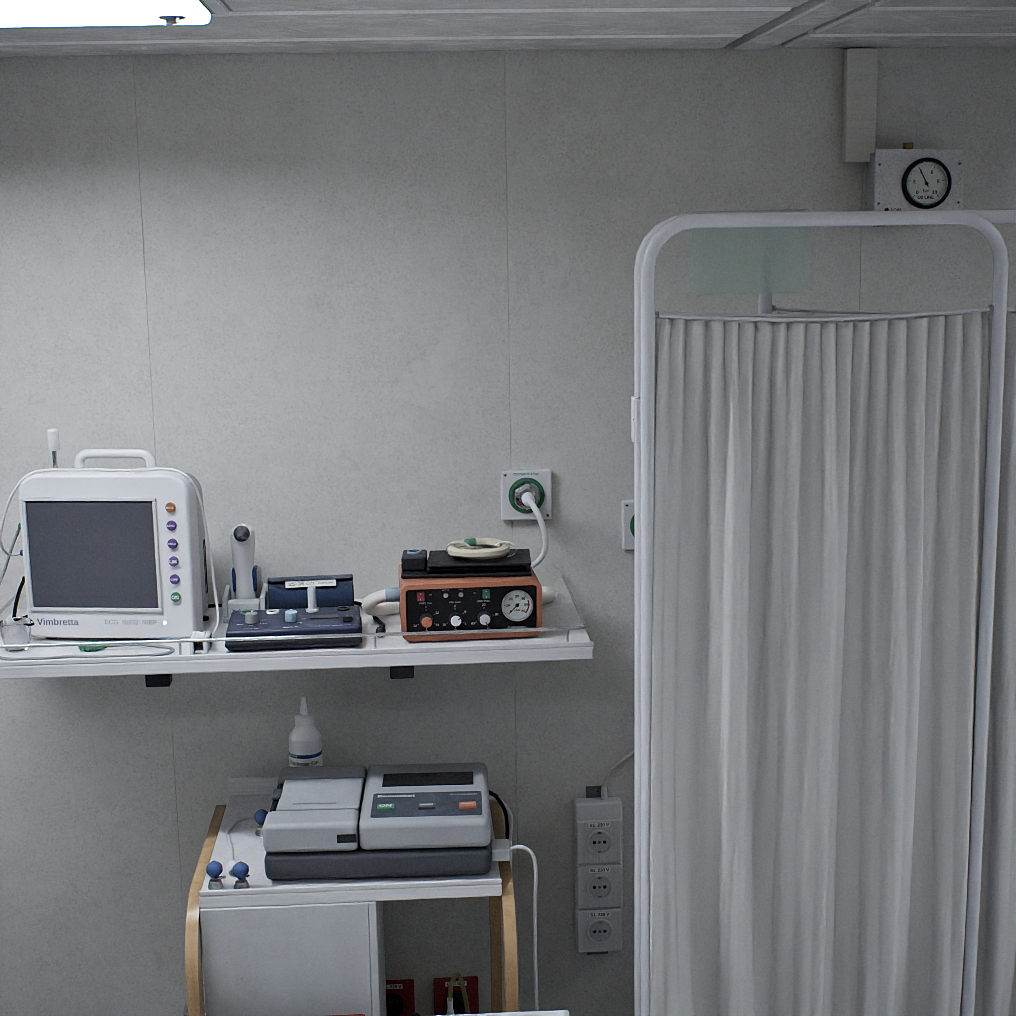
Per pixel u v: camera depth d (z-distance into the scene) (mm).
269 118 2547
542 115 2576
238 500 2662
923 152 2566
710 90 2586
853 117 2589
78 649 2408
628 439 2688
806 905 2243
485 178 2589
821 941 2256
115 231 2565
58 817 2746
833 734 2212
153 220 2565
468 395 2655
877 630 2195
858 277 2662
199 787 2753
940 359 2127
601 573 2729
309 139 2558
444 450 2670
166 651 2389
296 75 2537
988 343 2182
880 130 2618
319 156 2564
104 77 2518
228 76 2531
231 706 2730
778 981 2286
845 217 2072
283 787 2434
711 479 2125
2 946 2785
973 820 2259
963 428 2156
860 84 2579
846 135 2594
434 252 2606
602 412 2676
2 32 2179
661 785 2200
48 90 2516
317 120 2553
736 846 2215
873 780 2232
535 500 2663
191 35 2263
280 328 2612
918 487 2146
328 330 2618
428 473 2676
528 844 2815
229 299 2598
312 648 2393
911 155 2565
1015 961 2392
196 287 2590
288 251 2590
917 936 2313
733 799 2202
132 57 2515
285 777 2477
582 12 2088
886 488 2162
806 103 2601
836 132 2613
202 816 2764
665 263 2635
